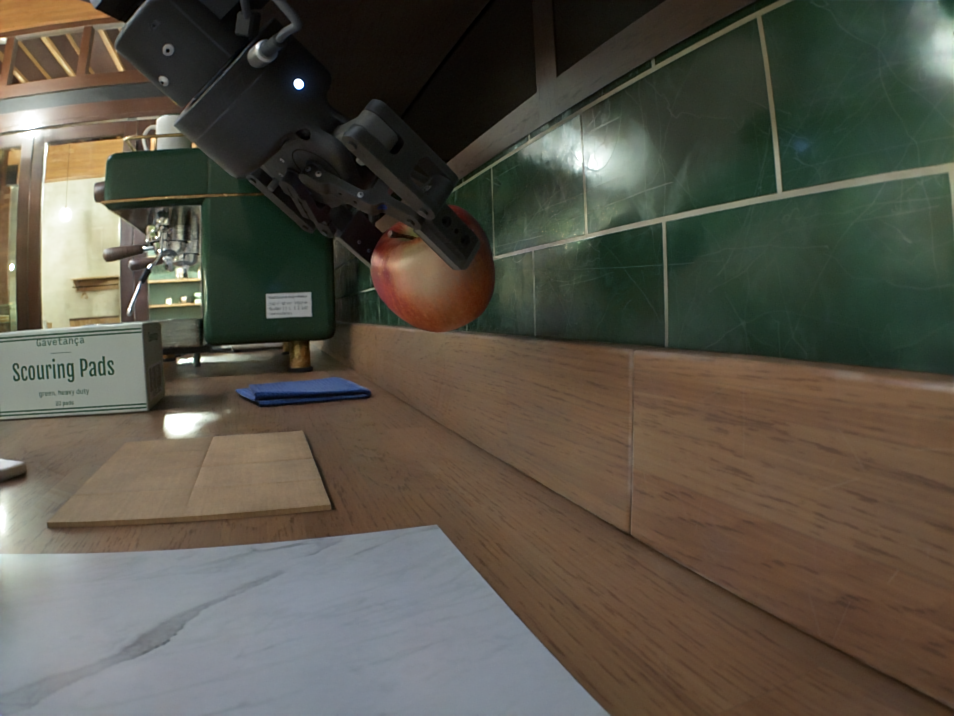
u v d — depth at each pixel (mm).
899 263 161
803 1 178
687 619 200
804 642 173
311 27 480
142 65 243
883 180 162
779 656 168
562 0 345
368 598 226
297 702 155
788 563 186
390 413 668
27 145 3287
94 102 3403
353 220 381
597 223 336
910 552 139
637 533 277
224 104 253
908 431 142
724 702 149
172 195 1028
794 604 183
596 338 345
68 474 396
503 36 438
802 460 181
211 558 260
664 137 271
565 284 377
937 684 124
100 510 311
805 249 198
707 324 254
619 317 321
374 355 931
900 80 148
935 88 136
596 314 344
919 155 147
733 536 214
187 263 1477
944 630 125
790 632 181
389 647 189
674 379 247
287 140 282
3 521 283
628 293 311
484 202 503
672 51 256
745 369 206
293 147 294
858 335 179
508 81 435
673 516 250
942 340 147
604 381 300
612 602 219
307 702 156
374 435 550
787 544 187
